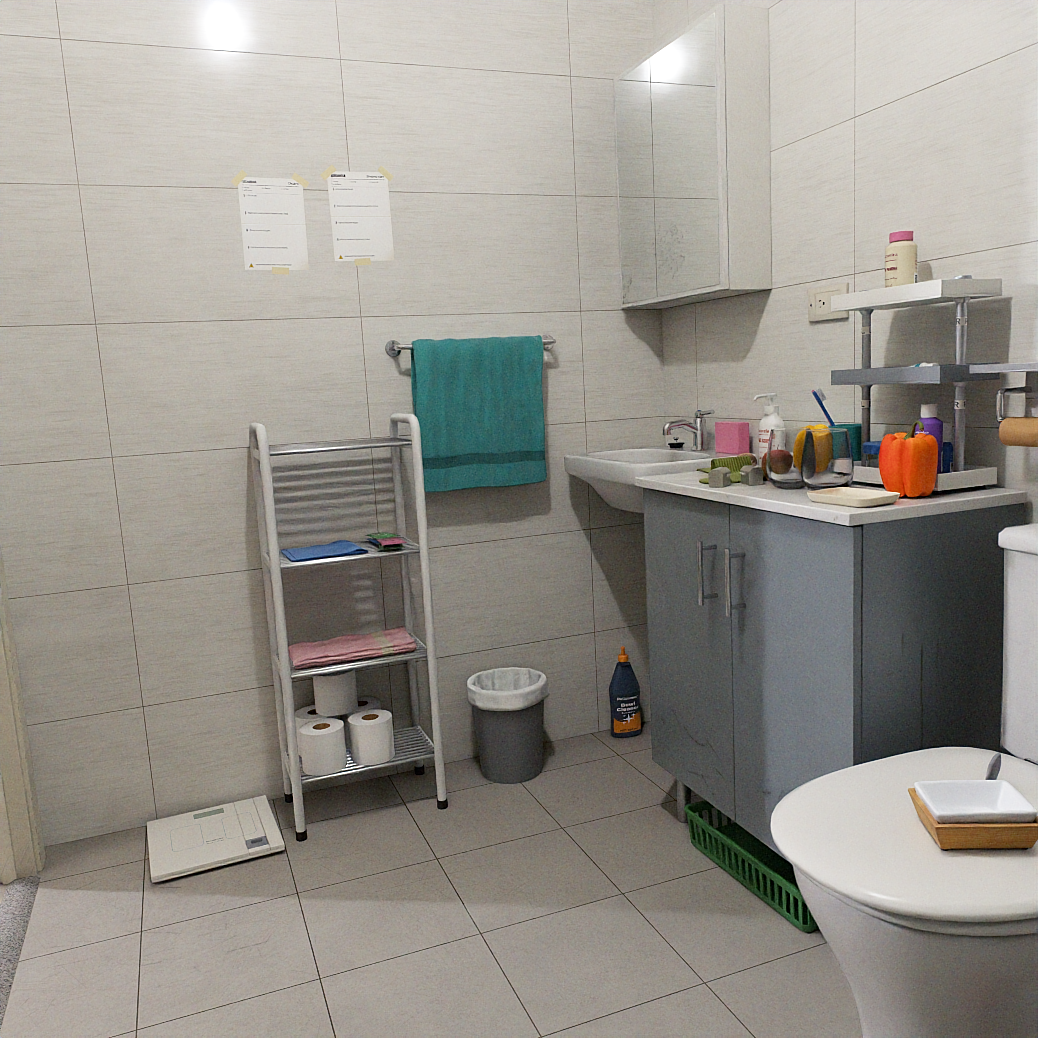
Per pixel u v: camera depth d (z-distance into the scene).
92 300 2.031
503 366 2.314
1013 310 1.502
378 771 2.414
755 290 2.101
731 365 2.264
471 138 2.295
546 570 2.519
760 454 2.043
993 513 1.484
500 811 2.189
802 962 1.577
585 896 1.812
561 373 2.463
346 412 2.266
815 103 1.886
